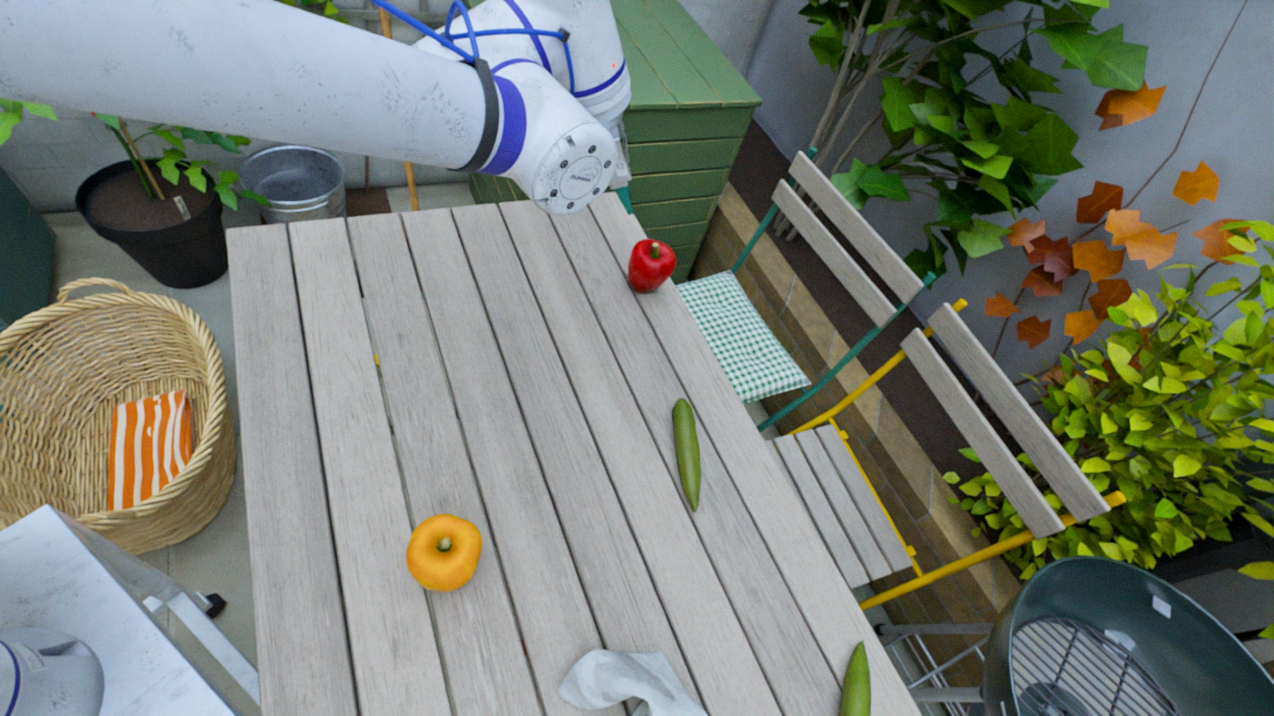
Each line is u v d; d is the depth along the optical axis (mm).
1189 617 883
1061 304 1433
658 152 1532
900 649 1509
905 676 1470
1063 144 1172
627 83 688
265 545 655
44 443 1249
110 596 719
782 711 682
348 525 688
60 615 697
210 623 1037
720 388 940
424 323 882
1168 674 907
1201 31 1103
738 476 850
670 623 714
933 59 1598
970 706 968
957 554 1301
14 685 565
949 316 1056
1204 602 1295
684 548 766
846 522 1166
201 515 1256
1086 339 1399
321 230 943
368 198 2014
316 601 634
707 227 1950
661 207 1715
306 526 677
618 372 912
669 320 1002
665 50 1554
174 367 1463
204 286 1666
